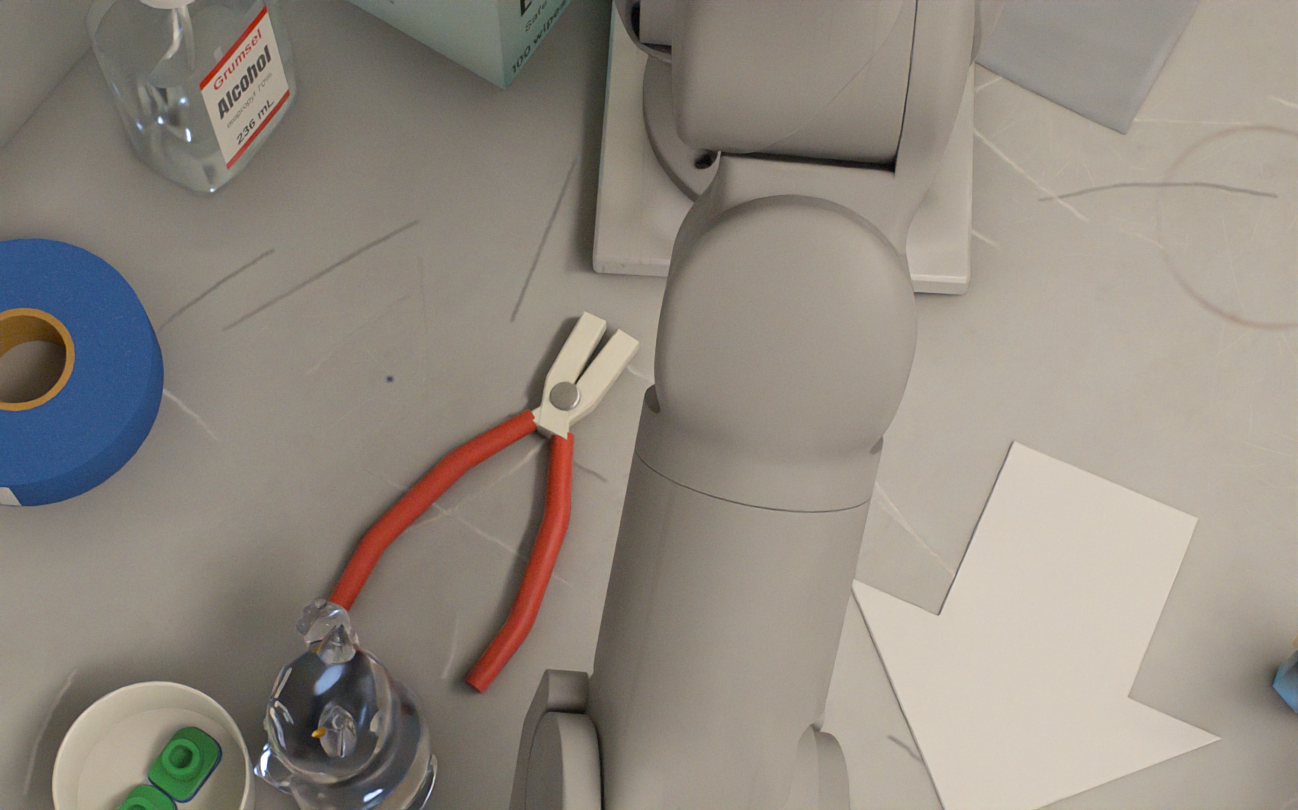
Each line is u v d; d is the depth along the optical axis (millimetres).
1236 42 937
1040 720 844
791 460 641
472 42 910
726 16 604
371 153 922
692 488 649
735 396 633
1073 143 922
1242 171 918
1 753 843
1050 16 940
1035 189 916
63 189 917
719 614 654
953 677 850
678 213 897
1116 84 930
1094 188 916
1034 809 834
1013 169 918
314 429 883
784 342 627
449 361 892
